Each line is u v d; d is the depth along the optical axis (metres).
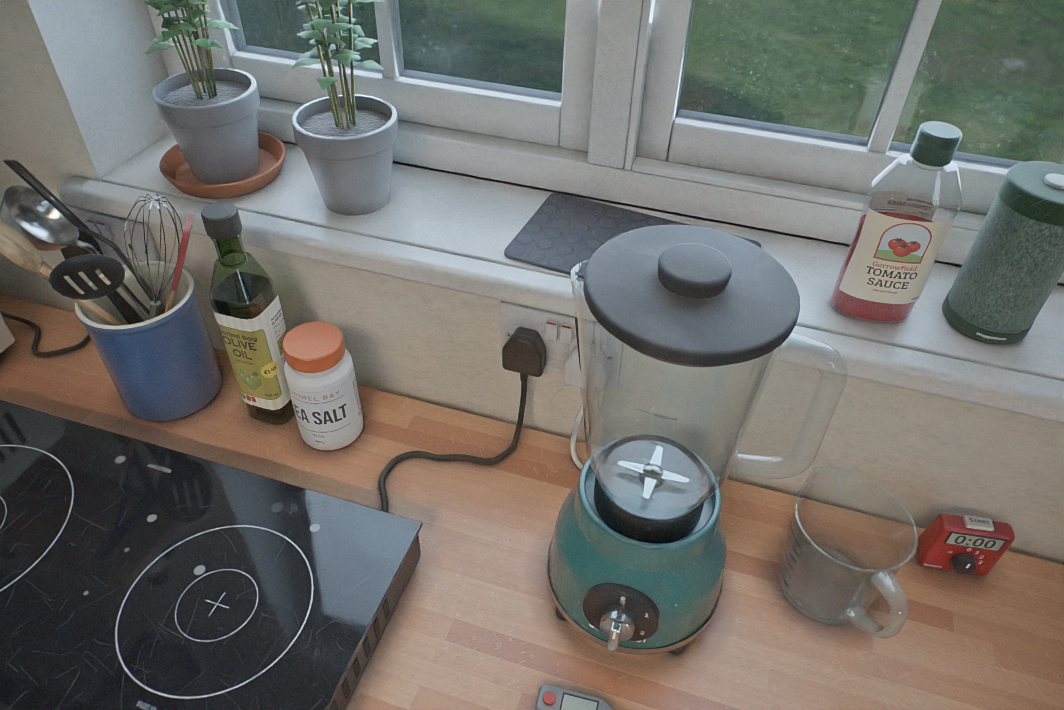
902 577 0.802
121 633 0.670
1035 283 0.691
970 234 0.815
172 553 0.731
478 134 0.954
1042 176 0.674
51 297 1.144
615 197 0.920
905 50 0.752
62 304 1.147
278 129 1.012
